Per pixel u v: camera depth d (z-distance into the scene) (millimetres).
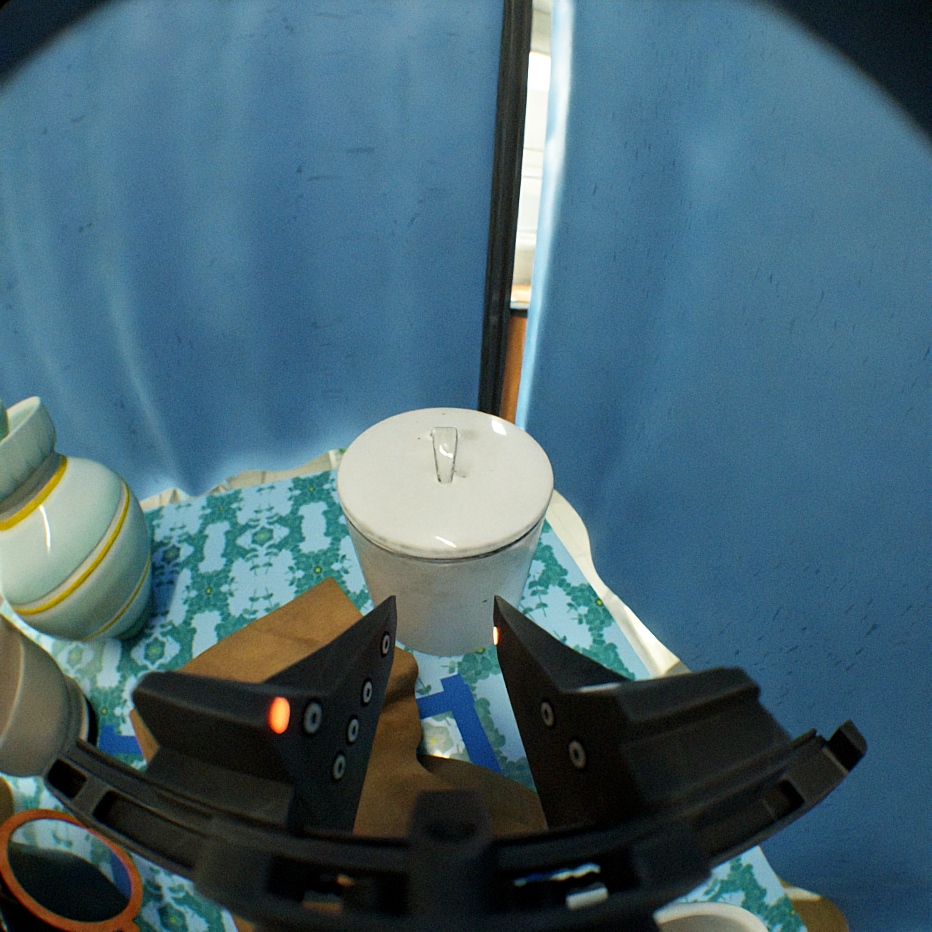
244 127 163
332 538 312
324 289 297
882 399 84
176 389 270
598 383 279
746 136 88
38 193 94
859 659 93
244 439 349
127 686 166
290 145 197
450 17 149
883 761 58
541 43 900
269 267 252
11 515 99
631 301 221
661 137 143
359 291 310
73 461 155
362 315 326
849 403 98
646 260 196
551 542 323
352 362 353
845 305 87
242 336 277
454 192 266
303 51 141
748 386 143
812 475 122
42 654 108
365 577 207
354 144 220
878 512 94
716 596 188
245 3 82
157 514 308
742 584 170
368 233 278
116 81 75
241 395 316
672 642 231
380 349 353
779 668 145
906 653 68
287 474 1649
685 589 210
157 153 144
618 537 260
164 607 229
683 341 172
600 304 250
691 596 207
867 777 62
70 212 130
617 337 245
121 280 184
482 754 182
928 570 66
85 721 119
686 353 171
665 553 222
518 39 158
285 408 338
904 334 67
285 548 297
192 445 307
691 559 202
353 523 167
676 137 133
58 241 134
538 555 311
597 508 308
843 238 76
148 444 299
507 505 171
